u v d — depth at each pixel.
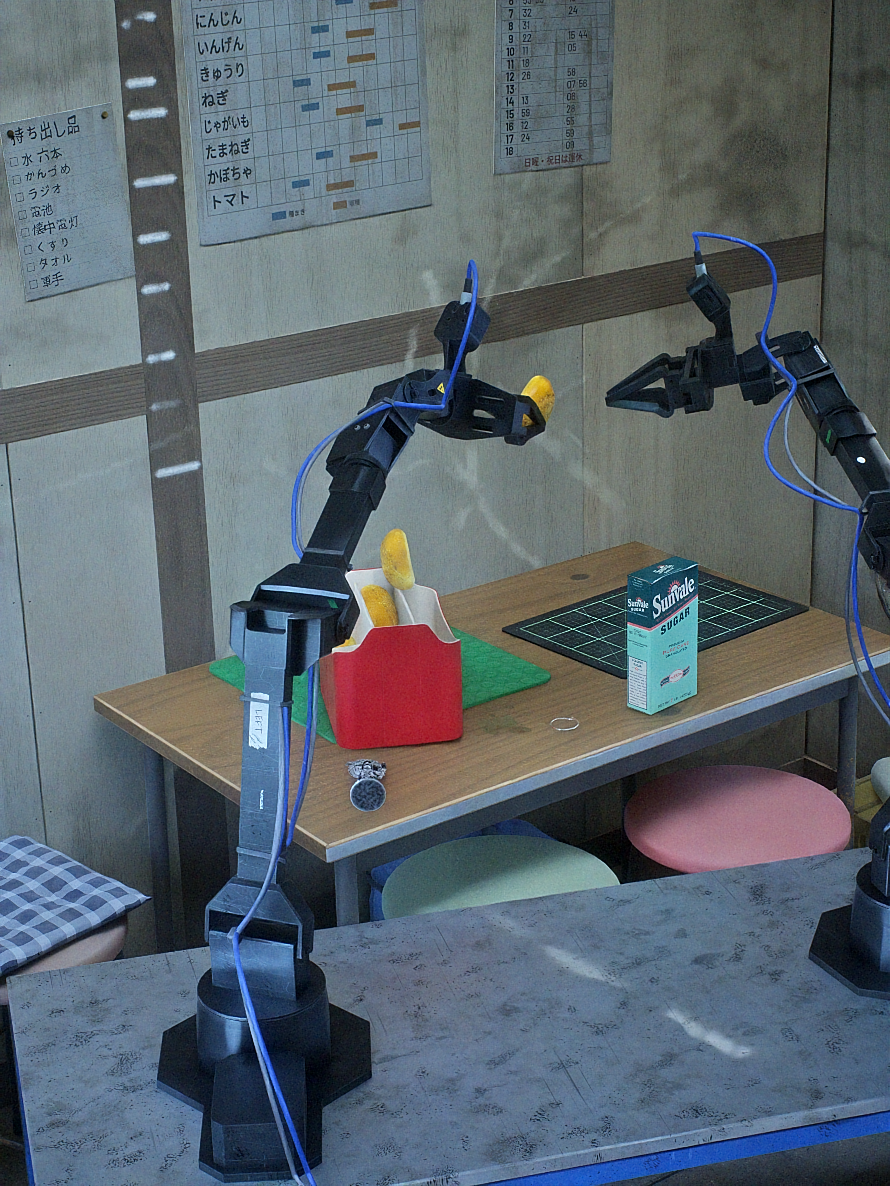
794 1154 2.723
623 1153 1.944
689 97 3.111
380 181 2.826
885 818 2.167
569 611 2.965
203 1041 2.040
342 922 2.435
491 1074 2.052
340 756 2.548
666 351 3.218
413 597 2.715
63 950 2.457
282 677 1.986
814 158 3.295
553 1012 2.152
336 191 2.789
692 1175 2.687
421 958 2.259
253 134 2.692
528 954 2.260
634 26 3.014
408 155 2.841
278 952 2.018
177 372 2.720
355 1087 2.037
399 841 2.452
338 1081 2.031
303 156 2.745
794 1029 2.112
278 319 2.791
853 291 3.332
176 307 2.694
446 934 2.304
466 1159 1.926
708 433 3.318
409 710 2.547
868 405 3.361
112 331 2.651
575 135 3.000
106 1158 1.941
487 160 2.924
